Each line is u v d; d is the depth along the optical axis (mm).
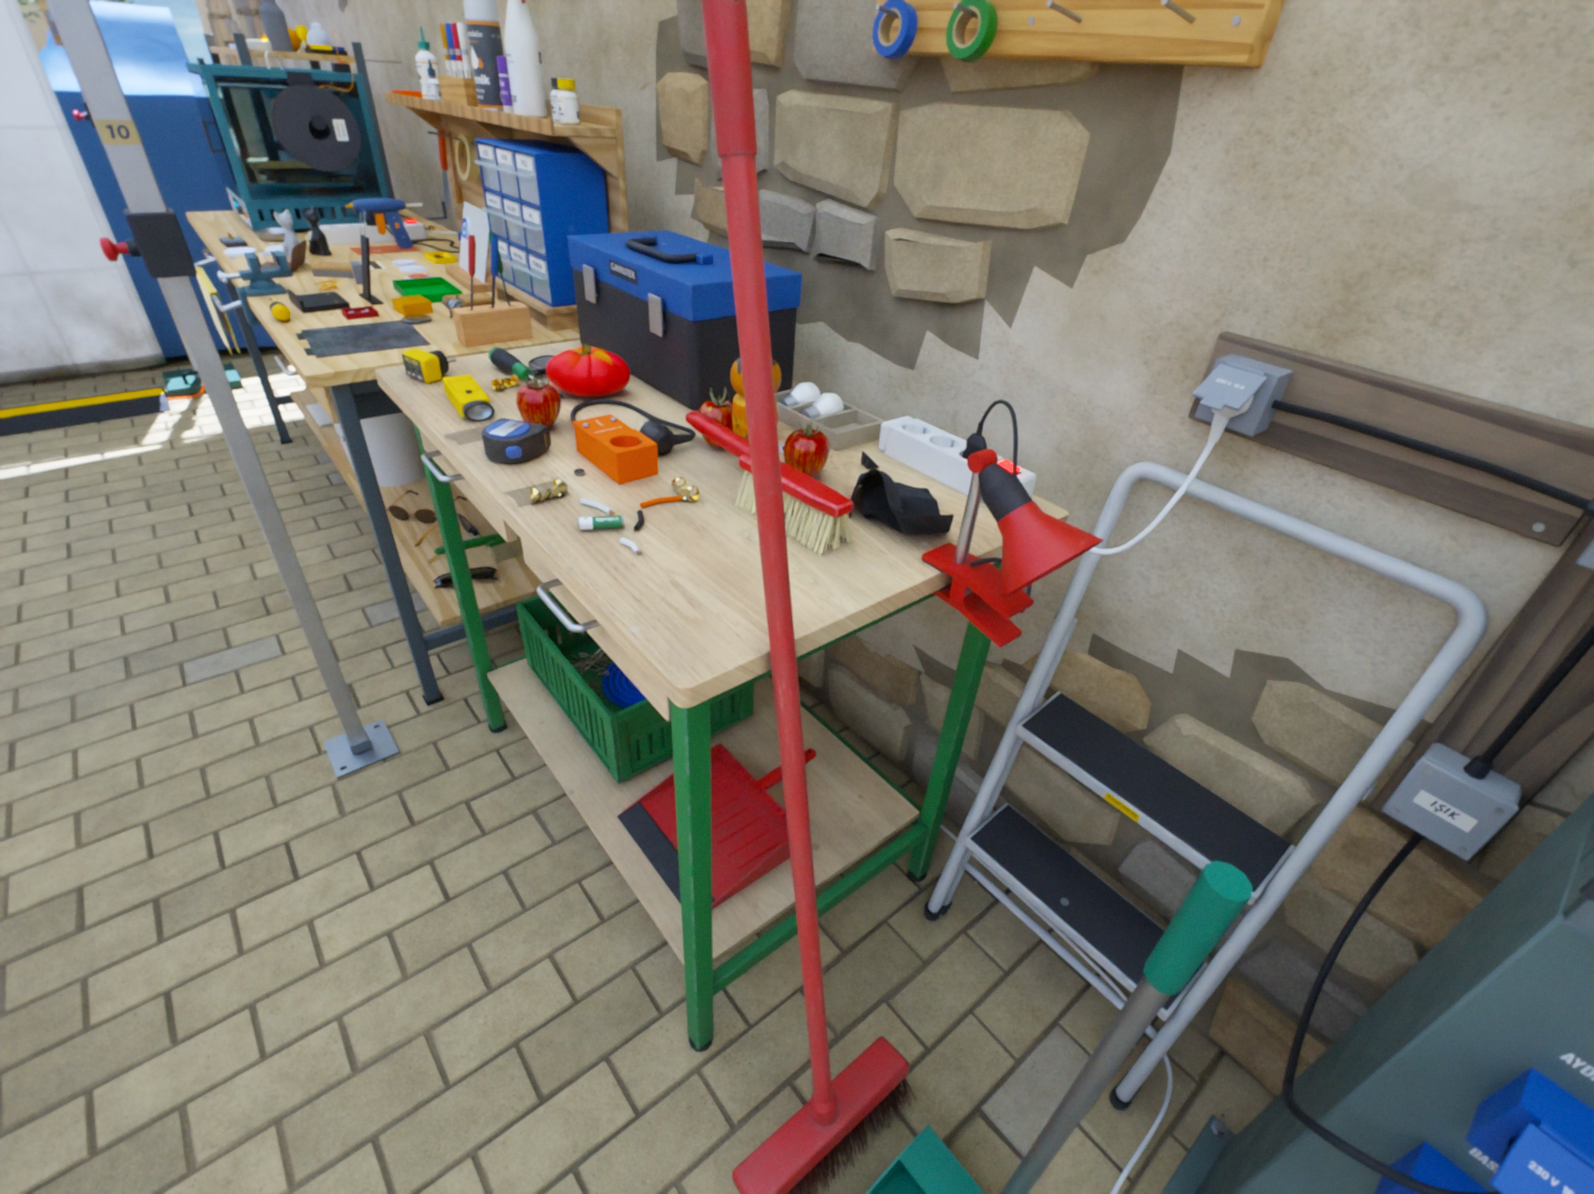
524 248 1482
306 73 1971
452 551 1351
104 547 2109
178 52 3050
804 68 1156
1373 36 647
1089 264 920
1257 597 886
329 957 1195
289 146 1960
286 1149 984
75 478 2425
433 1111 1029
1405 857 808
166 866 1306
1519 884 616
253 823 1392
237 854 1336
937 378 1162
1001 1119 1068
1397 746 759
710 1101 1064
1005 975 1252
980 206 1002
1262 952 1042
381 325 1446
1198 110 775
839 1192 984
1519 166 602
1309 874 949
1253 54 697
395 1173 968
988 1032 1173
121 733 1553
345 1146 988
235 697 1658
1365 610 802
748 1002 1182
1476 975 557
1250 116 737
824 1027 877
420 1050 1093
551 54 1736
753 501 864
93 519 2227
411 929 1244
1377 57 649
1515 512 664
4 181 2539
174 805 1412
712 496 900
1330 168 700
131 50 2963
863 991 1209
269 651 1792
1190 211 807
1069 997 1223
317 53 2366
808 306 1347
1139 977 1007
